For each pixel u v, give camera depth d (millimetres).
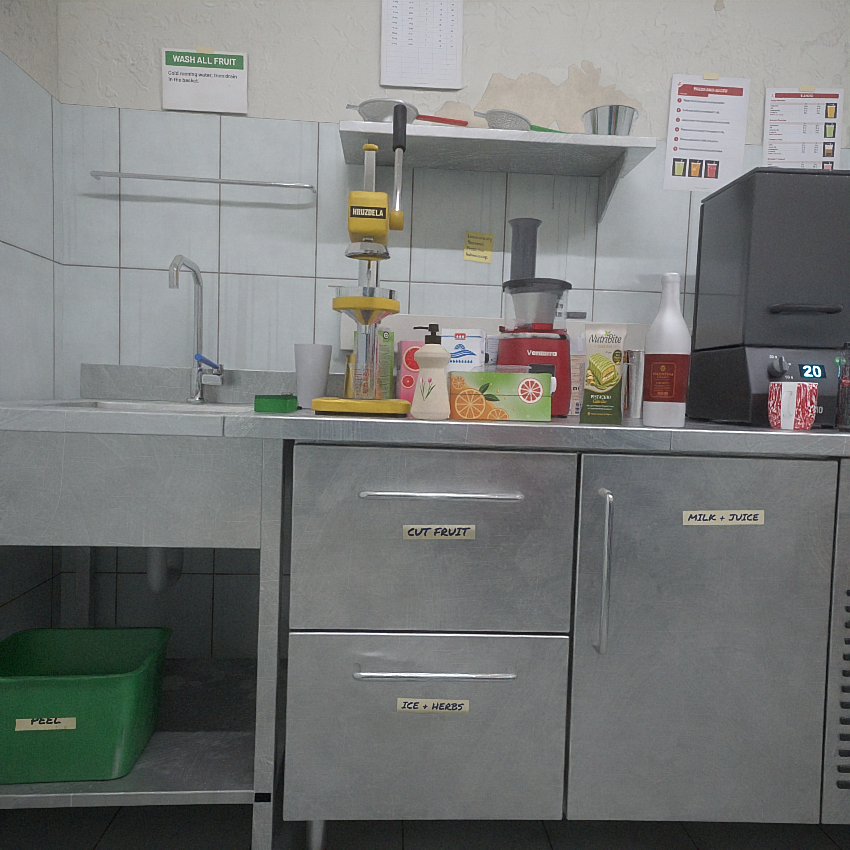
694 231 1897
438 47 1827
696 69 1879
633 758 1294
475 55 1843
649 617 1281
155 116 1797
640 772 1297
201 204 1816
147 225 1811
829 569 1296
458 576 1256
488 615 1263
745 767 1308
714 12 1873
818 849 1463
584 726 1286
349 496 1236
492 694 1272
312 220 1835
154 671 1392
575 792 1292
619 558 1272
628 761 1294
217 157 1812
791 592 1294
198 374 1742
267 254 1833
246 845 1400
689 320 1910
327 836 1432
